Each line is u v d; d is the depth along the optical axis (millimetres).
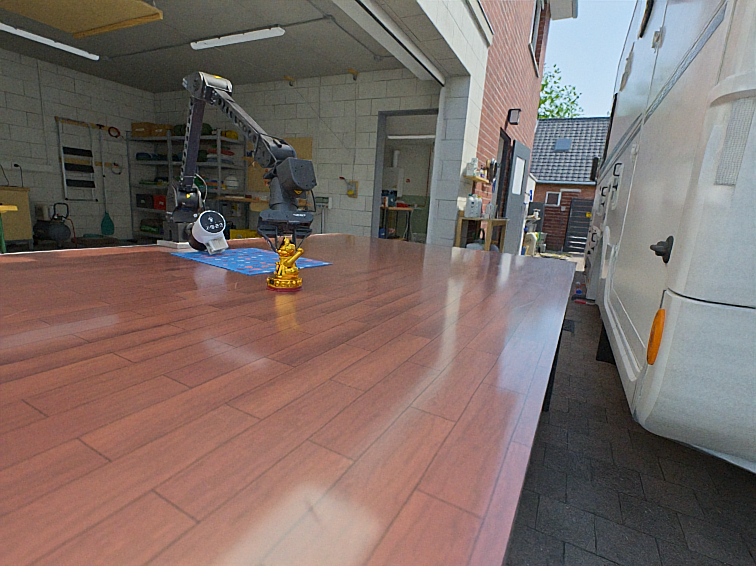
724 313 620
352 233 5138
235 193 5718
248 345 500
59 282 742
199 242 1185
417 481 276
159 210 6137
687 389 659
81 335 494
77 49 4536
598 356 2138
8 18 3871
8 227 4688
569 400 1929
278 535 224
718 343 630
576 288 4883
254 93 5550
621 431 1680
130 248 1198
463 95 3694
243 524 230
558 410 1823
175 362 437
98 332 508
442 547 224
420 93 4434
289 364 453
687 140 836
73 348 454
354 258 1323
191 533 221
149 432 309
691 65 917
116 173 6137
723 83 606
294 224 810
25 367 400
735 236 599
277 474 273
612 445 1571
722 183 611
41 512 228
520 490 274
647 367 772
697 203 639
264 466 280
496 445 325
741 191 588
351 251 1500
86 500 239
